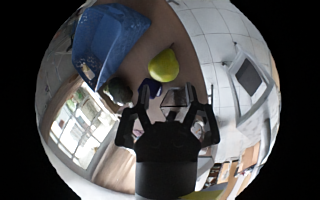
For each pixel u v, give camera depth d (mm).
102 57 318
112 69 280
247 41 394
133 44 241
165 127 124
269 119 153
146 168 79
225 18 377
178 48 213
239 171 1071
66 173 493
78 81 1501
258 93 651
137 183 75
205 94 270
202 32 648
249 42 379
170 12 146
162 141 115
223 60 739
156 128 125
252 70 382
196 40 738
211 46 708
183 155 101
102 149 2025
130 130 144
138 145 115
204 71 929
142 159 106
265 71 148
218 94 1023
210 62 830
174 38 198
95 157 1791
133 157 2693
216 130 109
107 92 340
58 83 1115
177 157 101
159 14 158
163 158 102
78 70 264
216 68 838
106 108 454
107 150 2011
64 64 1190
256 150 895
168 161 98
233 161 2010
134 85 366
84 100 1846
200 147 104
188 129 112
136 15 147
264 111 178
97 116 2089
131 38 188
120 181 1931
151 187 64
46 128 555
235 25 361
